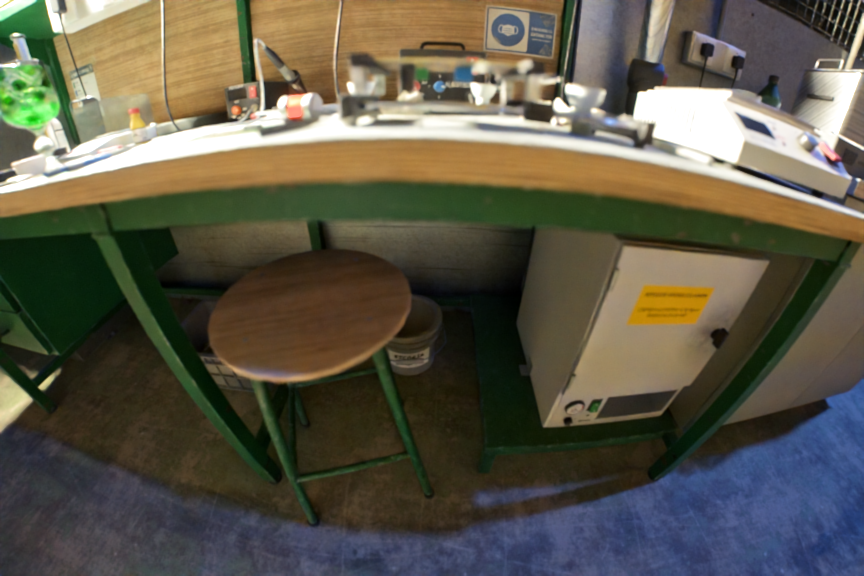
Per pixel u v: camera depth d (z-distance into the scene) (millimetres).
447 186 252
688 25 630
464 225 1043
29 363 785
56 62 564
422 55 545
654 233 271
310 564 511
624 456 754
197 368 424
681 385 601
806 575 372
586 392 593
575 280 568
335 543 560
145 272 320
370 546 564
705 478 656
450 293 1202
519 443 659
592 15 656
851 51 541
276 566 493
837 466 574
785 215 225
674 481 667
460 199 258
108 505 491
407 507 652
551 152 211
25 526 366
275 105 671
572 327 573
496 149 211
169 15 579
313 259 538
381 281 485
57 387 735
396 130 232
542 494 680
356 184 250
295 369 326
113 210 249
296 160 213
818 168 246
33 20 393
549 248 719
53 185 201
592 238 499
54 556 347
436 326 934
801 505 515
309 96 365
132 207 249
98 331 950
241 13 594
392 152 212
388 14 655
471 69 289
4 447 494
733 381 476
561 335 627
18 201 205
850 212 226
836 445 635
